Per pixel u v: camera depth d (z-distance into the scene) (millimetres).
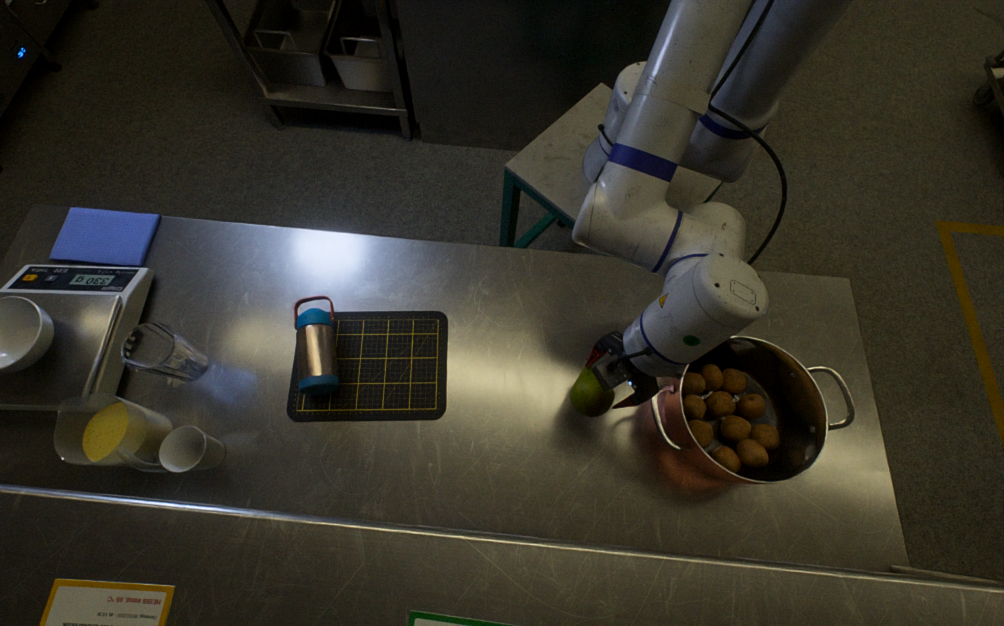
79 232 1042
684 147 691
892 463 1778
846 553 845
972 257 2117
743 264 621
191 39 2514
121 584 405
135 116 2315
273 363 952
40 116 2303
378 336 974
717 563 423
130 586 405
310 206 2144
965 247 2135
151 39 2508
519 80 1882
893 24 2669
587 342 982
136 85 2388
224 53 2482
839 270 2078
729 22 624
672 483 883
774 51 826
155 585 406
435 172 2228
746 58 869
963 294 2047
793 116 2402
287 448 892
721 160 1080
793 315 1014
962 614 412
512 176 1344
